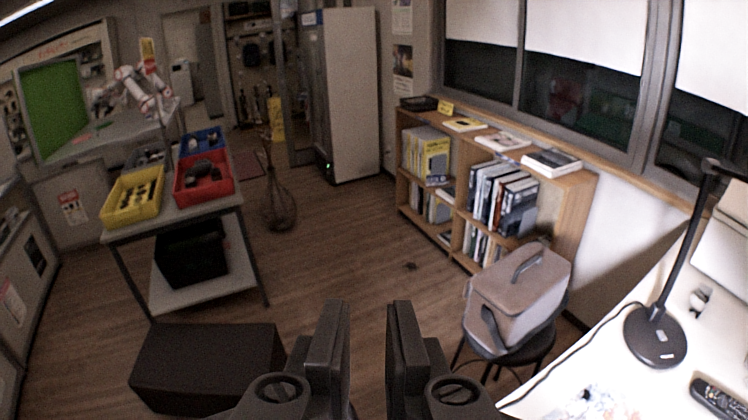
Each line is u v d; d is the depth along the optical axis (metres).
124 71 2.329
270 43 4.521
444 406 0.054
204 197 1.483
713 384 0.395
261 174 3.458
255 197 3.046
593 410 0.433
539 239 1.677
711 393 0.364
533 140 1.657
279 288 2.027
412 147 2.329
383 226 2.590
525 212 1.642
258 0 4.247
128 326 1.670
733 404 0.323
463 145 1.800
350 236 2.489
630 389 0.449
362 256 2.288
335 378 0.065
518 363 0.869
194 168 1.698
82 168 1.988
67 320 1.623
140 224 1.342
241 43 4.450
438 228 2.404
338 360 0.067
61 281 1.949
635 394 0.438
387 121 3.042
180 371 1.192
